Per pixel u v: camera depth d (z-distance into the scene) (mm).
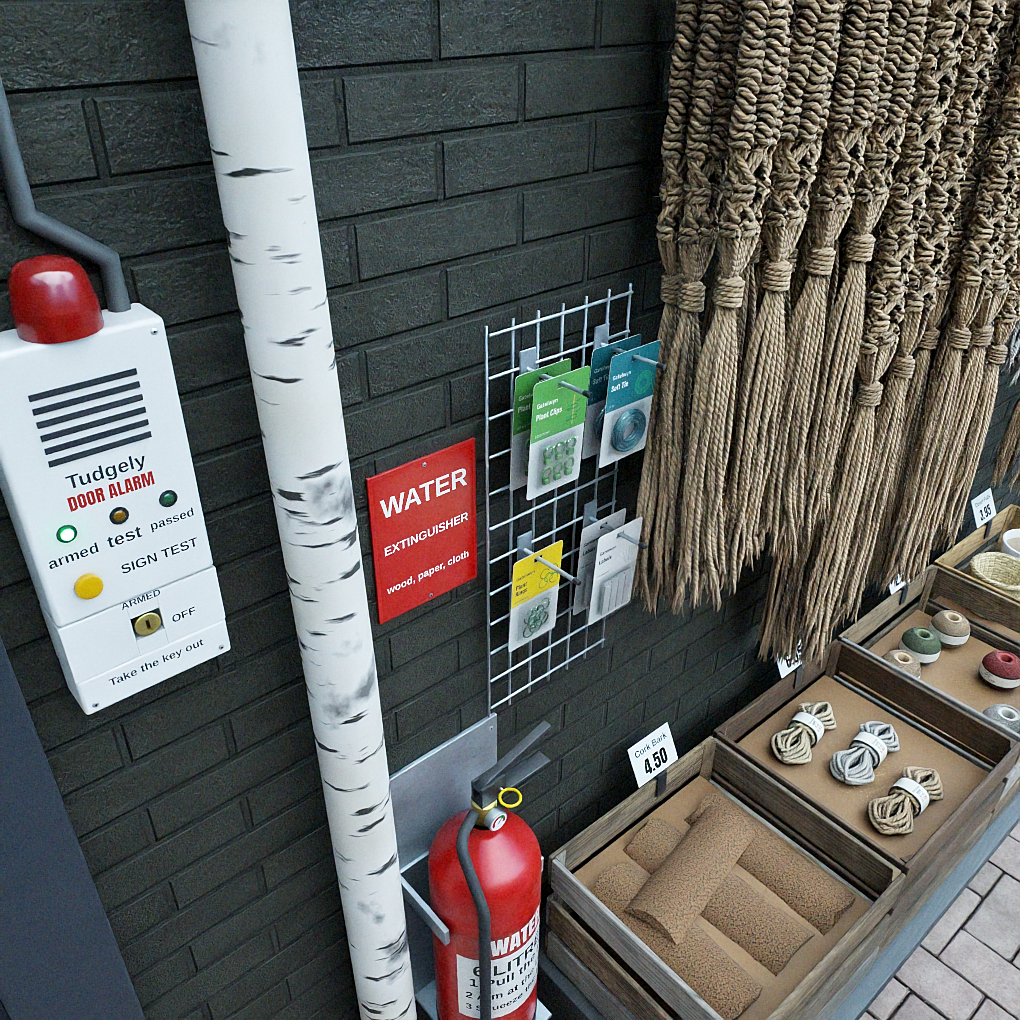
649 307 1175
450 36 824
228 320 792
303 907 1206
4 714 749
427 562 1083
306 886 1192
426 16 800
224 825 1044
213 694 954
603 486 1270
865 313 1303
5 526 736
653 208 1102
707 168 985
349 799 1026
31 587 772
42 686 817
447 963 1296
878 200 1143
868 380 1343
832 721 1807
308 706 1056
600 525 1215
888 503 1696
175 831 997
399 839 1276
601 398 1104
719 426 1104
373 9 765
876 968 1596
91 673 788
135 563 773
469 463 1062
